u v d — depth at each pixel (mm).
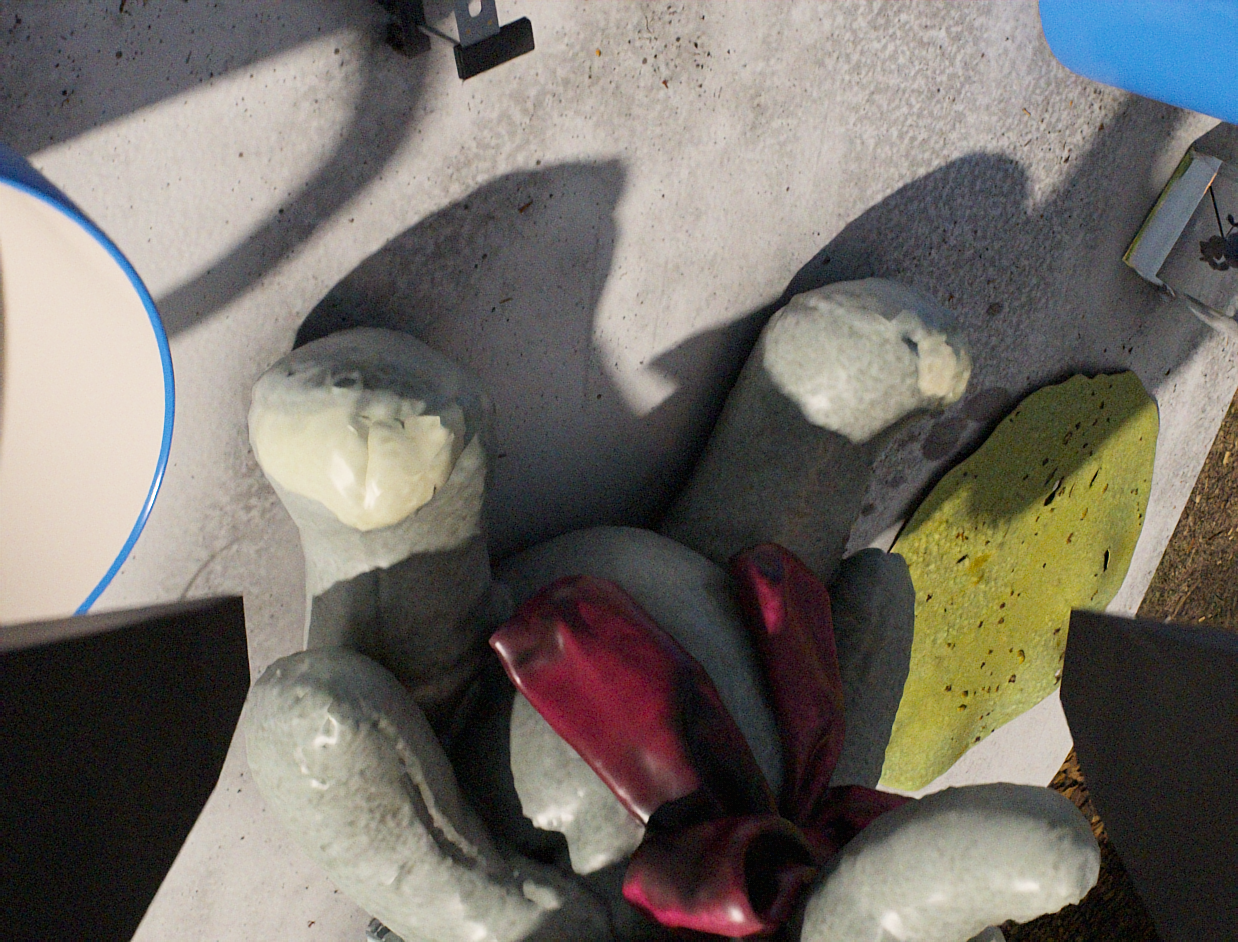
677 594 392
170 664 130
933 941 329
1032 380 564
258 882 436
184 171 311
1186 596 2788
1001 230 503
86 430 216
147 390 205
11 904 105
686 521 444
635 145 385
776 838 356
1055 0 447
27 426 225
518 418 408
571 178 378
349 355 325
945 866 319
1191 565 2736
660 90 381
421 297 367
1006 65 462
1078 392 578
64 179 295
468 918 361
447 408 328
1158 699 126
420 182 350
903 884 325
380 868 354
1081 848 309
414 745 348
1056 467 599
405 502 322
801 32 401
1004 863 310
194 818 136
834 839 397
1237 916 112
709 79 389
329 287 349
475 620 375
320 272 345
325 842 349
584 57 361
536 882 365
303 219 335
